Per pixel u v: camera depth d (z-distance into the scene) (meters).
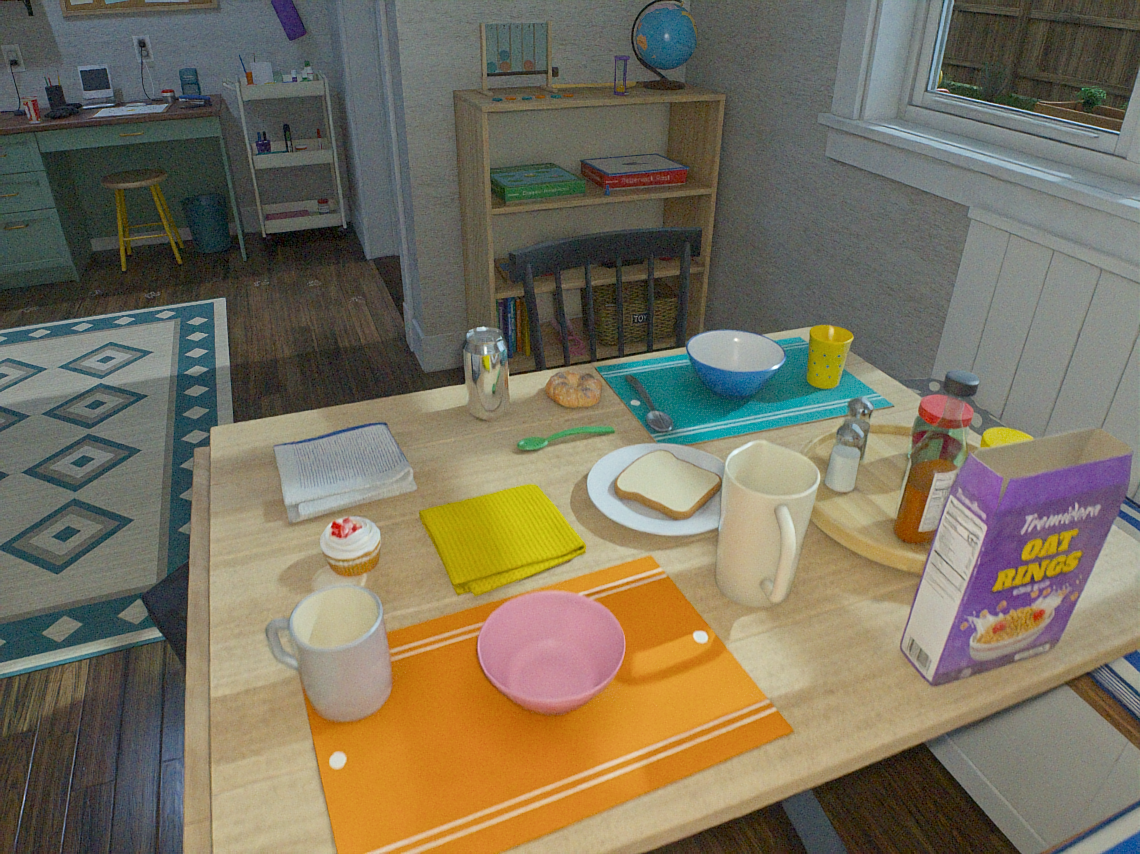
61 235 3.620
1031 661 0.776
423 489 1.025
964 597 0.686
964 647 0.726
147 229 4.209
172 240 3.888
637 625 0.816
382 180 3.852
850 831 1.404
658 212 2.974
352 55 3.527
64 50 3.687
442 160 2.602
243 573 0.882
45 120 3.448
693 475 1.015
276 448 1.060
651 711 0.723
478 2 2.400
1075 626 0.817
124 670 1.707
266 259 4.029
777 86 2.288
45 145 3.418
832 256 2.207
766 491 0.868
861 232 2.077
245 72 3.913
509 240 2.814
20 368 2.958
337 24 3.724
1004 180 1.611
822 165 2.171
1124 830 0.859
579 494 1.018
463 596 0.856
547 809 0.637
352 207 4.363
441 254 2.761
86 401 2.738
